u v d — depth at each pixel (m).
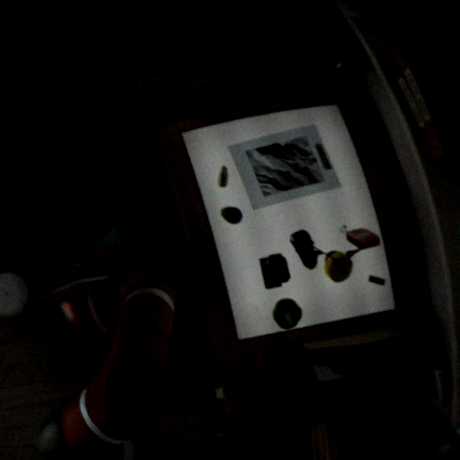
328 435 1.426
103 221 2.070
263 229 1.025
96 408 0.567
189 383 2.135
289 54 0.744
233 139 0.982
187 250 1.961
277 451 2.063
